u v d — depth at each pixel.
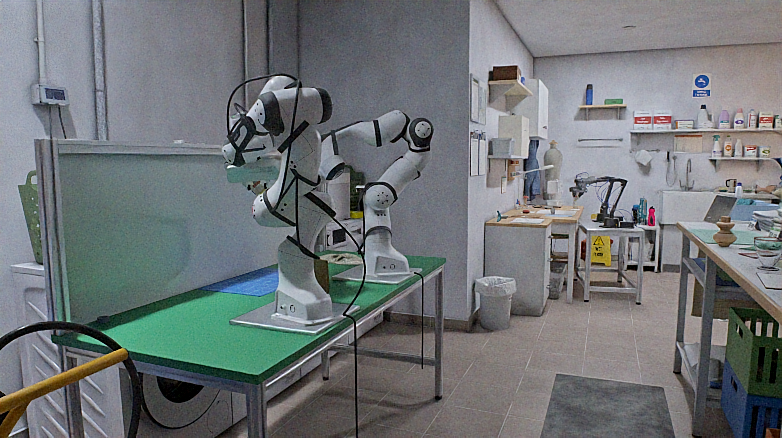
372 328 3.954
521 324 4.022
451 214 3.829
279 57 3.950
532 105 5.138
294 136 1.409
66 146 1.479
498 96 4.292
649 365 3.166
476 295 4.140
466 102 3.700
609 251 6.240
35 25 2.230
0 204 2.131
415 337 3.744
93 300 1.616
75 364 1.512
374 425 2.479
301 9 4.134
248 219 2.341
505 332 3.836
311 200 1.601
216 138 3.349
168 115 2.969
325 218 1.628
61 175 1.500
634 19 4.847
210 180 2.100
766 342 1.766
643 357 3.299
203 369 1.270
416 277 2.259
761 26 4.985
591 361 3.250
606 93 6.389
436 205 3.866
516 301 4.274
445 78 3.740
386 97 3.931
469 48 3.661
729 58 5.833
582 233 6.673
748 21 4.820
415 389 2.877
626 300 4.679
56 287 1.456
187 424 2.124
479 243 4.164
